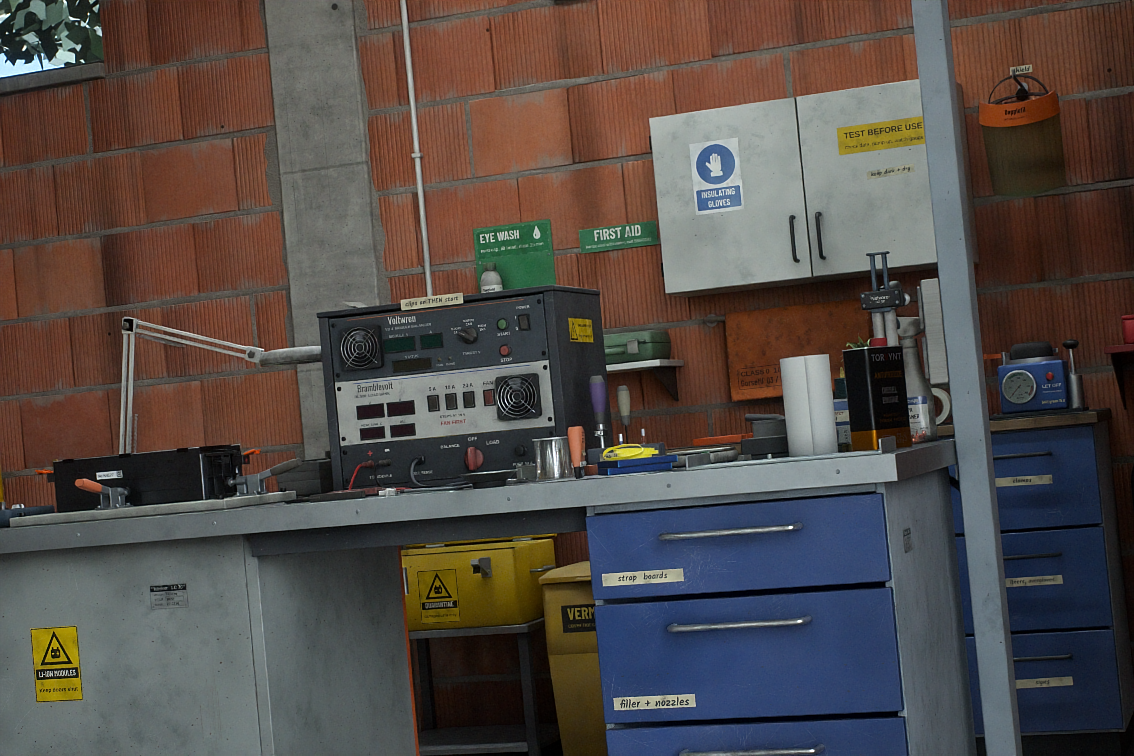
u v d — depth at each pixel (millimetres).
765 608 3510
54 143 6635
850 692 3461
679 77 5932
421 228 6178
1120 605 5332
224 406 6427
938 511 3960
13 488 6690
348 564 4302
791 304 5820
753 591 4080
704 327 5908
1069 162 5563
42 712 4086
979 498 4017
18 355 6680
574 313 4243
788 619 3457
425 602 5727
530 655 5633
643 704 3583
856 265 5520
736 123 5631
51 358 6638
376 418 4263
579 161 6032
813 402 3838
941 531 3970
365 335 4262
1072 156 5560
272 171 6368
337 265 6273
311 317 6303
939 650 3814
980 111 5449
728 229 5639
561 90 6053
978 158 5645
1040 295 5589
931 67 4047
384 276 6241
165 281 6498
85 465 4161
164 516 3879
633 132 5977
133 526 3902
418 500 3704
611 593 3603
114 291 6560
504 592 5648
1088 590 5120
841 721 3466
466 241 6153
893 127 5486
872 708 3449
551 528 3704
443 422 4213
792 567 3494
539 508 3626
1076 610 5130
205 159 6450
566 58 6048
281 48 6336
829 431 3847
